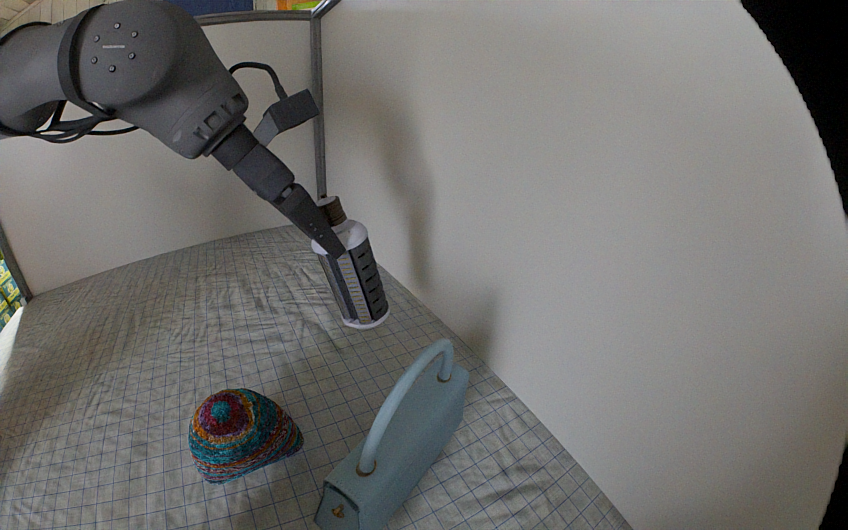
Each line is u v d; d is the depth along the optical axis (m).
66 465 0.344
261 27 0.661
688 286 0.179
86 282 0.859
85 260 0.861
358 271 0.392
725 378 0.148
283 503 0.342
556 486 0.331
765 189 0.072
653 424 0.235
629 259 0.239
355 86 0.657
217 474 0.334
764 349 0.103
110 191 0.781
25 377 0.488
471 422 0.432
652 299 0.223
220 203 0.982
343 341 0.587
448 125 0.434
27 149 0.545
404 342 0.582
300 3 0.901
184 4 0.890
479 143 0.390
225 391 0.349
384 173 0.676
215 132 0.241
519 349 0.439
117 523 0.292
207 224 1.006
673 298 0.198
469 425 0.428
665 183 0.173
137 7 0.118
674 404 0.208
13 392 0.448
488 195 0.413
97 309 0.710
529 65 0.255
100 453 0.373
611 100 0.188
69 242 0.796
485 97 0.342
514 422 0.424
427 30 0.370
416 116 0.498
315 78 0.813
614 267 0.260
